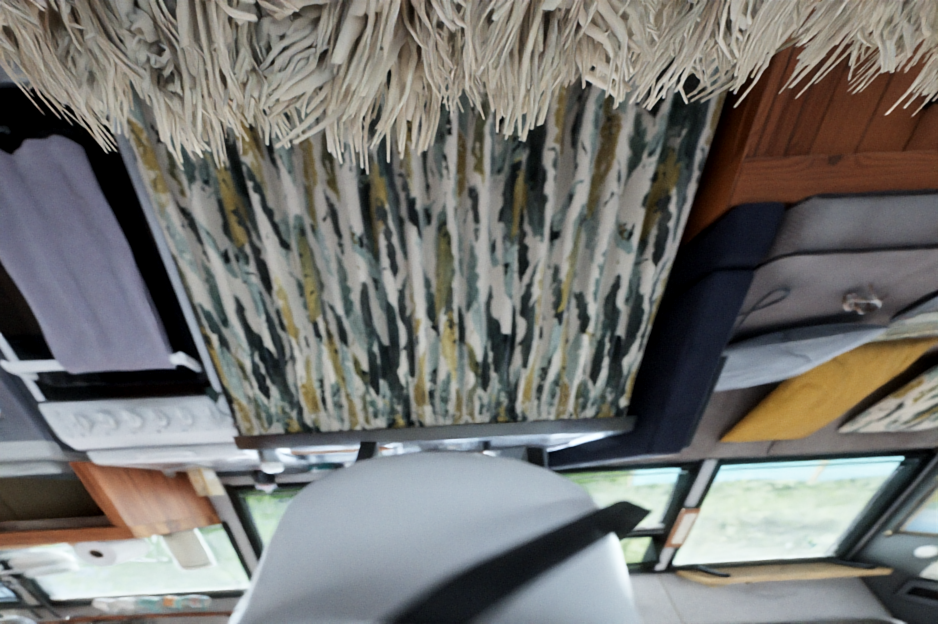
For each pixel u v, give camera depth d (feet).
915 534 5.244
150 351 2.300
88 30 0.390
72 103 0.489
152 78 0.431
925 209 1.844
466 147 1.826
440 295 2.165
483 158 1.802
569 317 2.313
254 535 5.329
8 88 1.747
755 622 5.660
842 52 1.641
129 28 0.403
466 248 2.061
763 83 1.667
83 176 1.802
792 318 2.699
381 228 1.954
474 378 2.453
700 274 2.099
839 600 5.829
